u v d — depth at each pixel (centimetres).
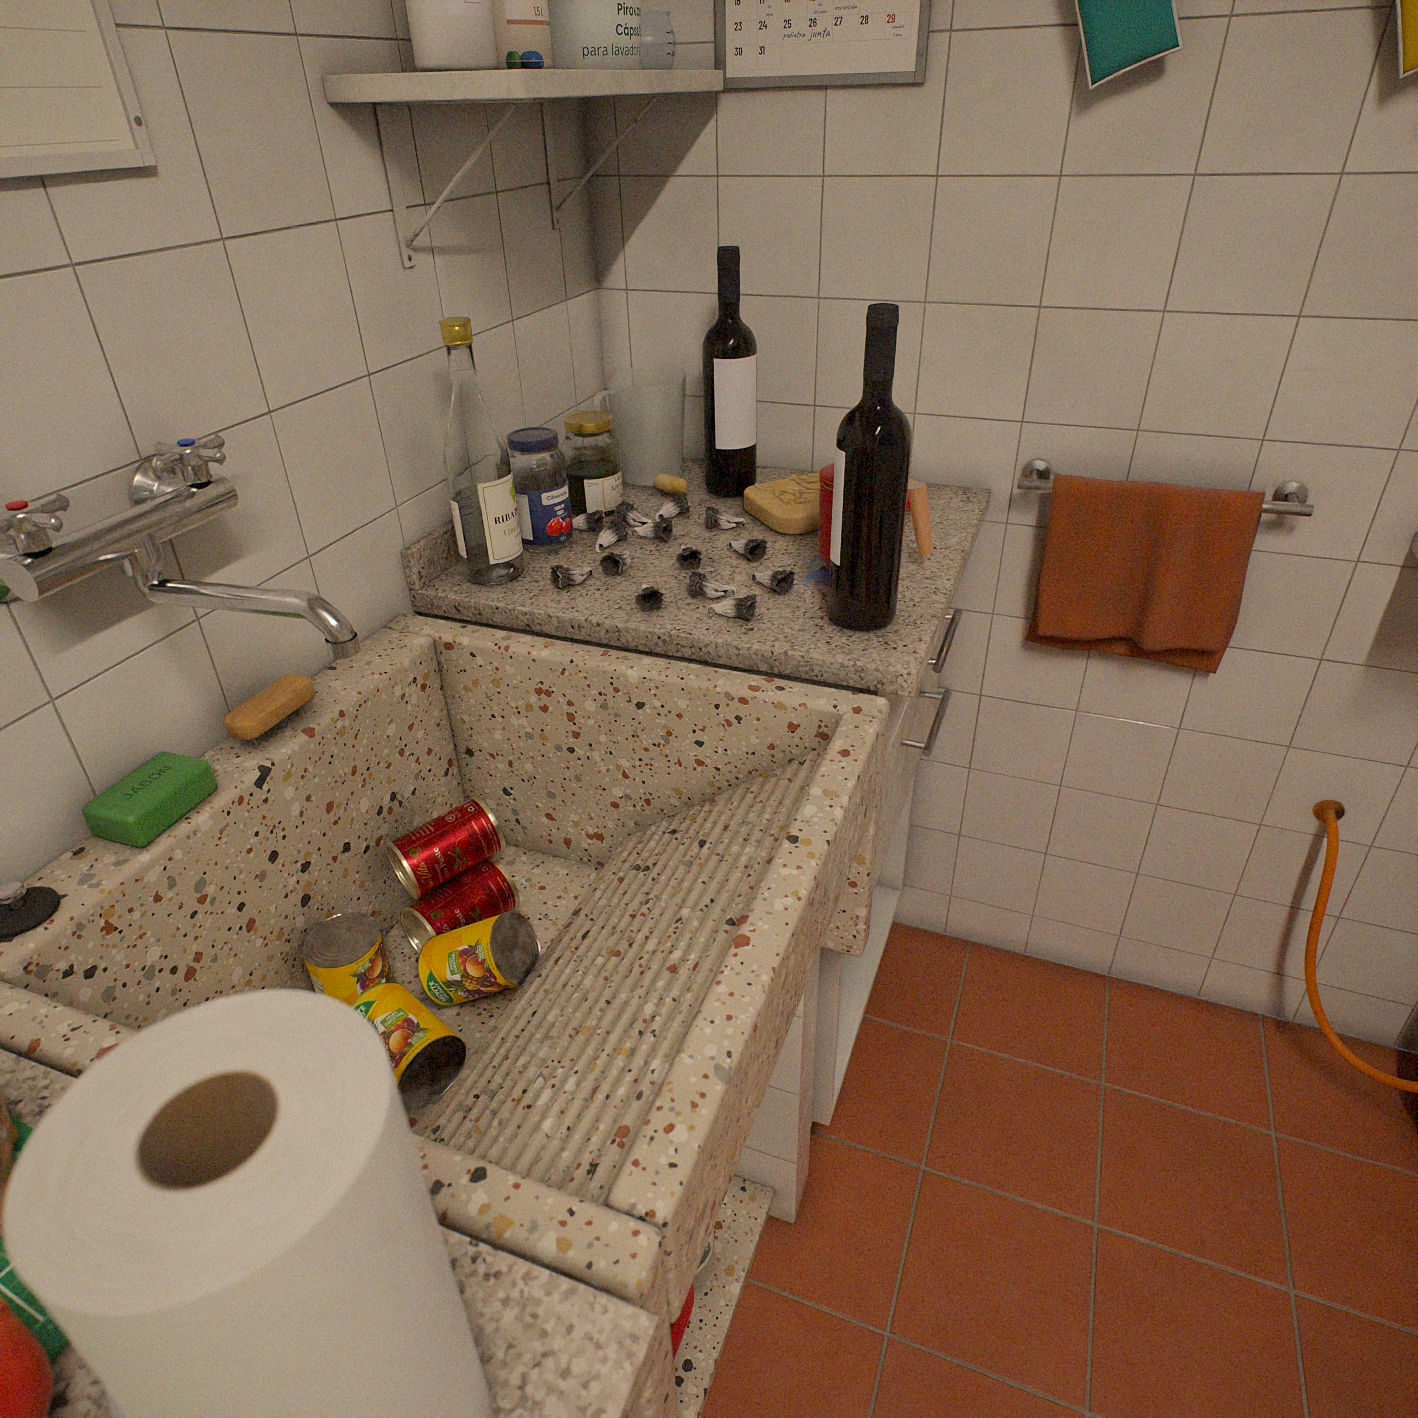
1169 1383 124.2
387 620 115.5
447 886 109.8
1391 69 104.2
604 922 97.9
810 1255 138.4
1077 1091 159.6
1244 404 124.8
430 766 116.0
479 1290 48.7
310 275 95.4
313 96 92.1
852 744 91.4
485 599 115.1
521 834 124.9
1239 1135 152.6
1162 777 155.6
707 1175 60.3
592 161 138.9
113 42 73.0
